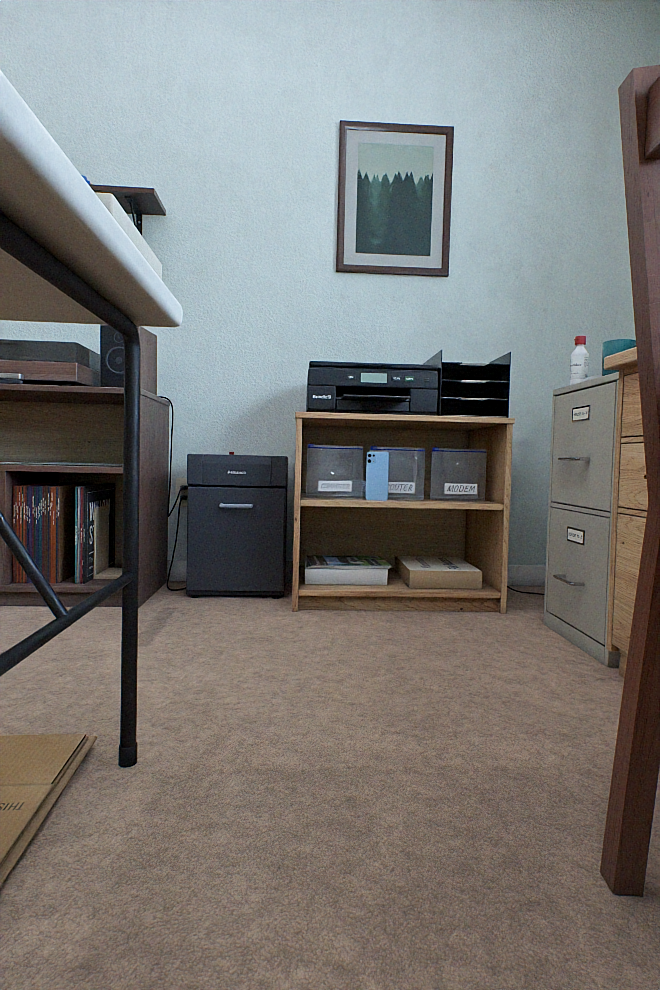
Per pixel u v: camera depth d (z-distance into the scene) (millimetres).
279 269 2303
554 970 587
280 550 2061
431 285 2339
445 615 1912
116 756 973
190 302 2290
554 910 664
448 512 2362
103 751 988
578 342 1743
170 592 2141
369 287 2326
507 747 1035
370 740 1047
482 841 778
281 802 853
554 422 1789
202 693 1236
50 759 910
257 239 2293
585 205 2359
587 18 2326
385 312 2334
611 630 1389
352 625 1769
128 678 934
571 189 2353
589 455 1570
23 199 488
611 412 1465
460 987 565
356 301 2326
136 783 894
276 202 2291
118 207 713
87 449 2271
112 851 742
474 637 1679
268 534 2057
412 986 564
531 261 2357
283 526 2059
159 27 2238
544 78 2327
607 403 1485
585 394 1600
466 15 2300
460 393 2250
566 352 2382
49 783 845
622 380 1364
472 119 2319
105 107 2240
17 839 731
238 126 2270
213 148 2268
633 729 681
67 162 482
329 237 2308
